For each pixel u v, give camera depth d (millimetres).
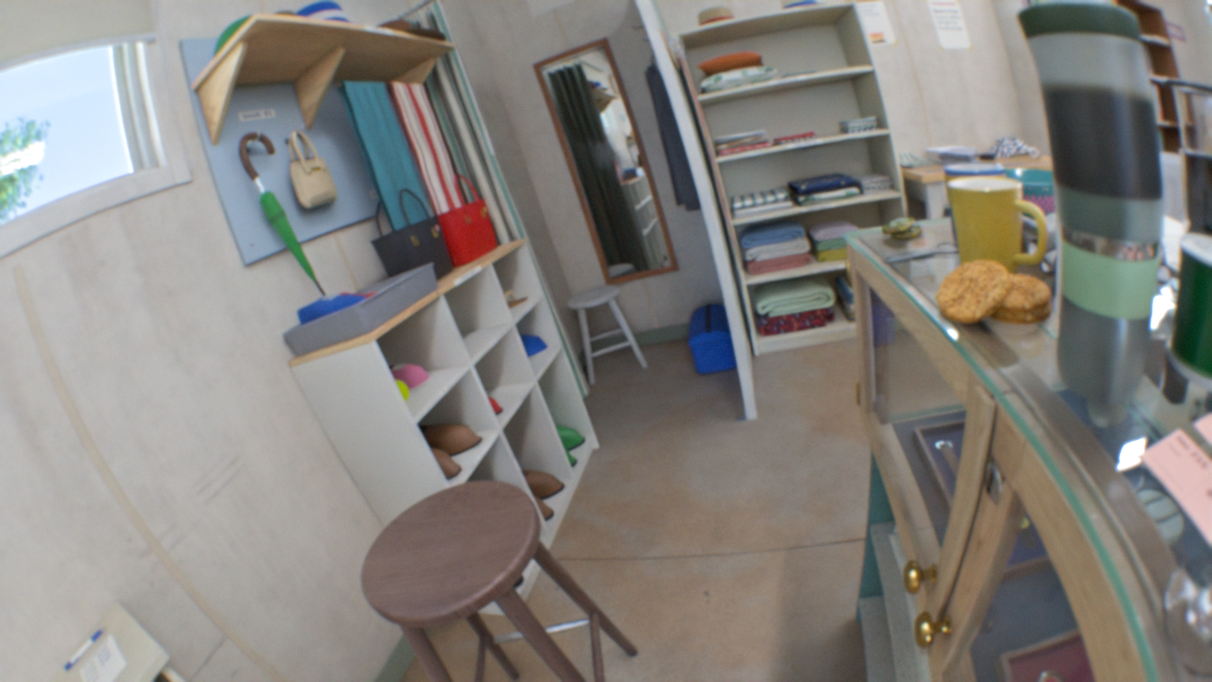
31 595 347
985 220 299
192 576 707
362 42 1021
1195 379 108
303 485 1046
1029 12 102
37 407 447
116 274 630
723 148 1951
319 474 1100
